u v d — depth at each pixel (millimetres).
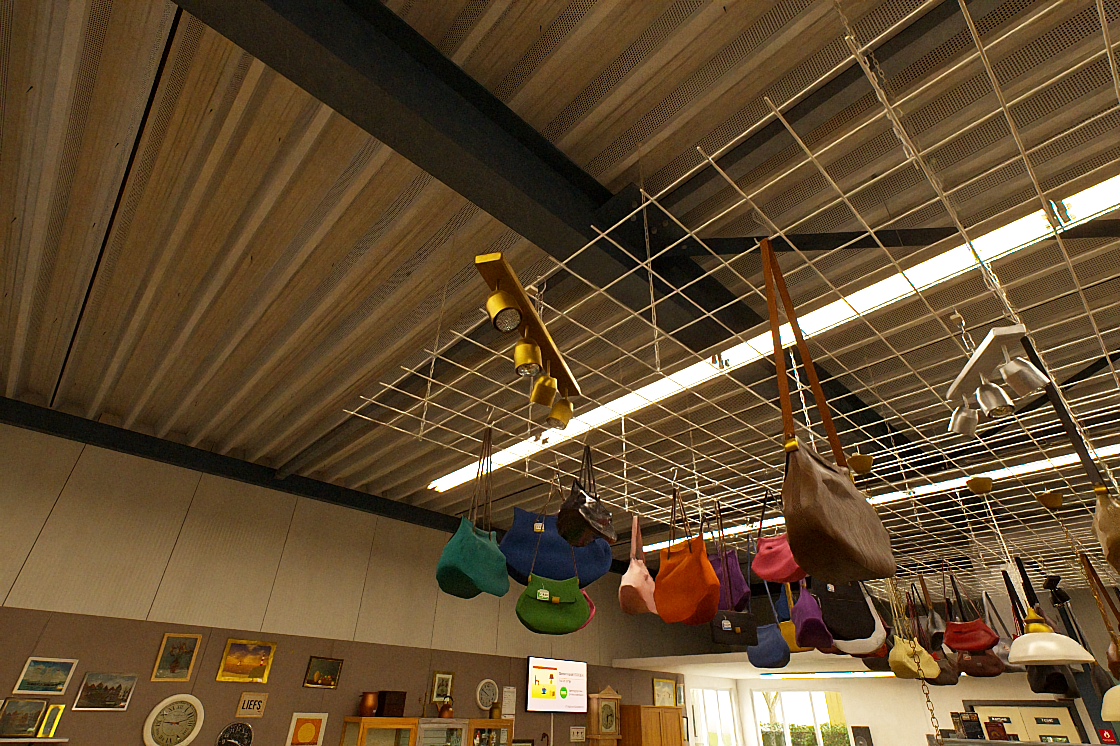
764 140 2395
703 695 9762
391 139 2034
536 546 2361
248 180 2935
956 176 2816
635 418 5128
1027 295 3449
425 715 6304
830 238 2815
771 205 2946
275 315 3960
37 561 4660
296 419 5146
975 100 2352
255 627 5553
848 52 2203
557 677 7641
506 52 2331
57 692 4397
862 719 8798
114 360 4271
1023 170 2652
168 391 4973
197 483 5676
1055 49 2182
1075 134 2531
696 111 2396
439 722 5984
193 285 3697
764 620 10572
